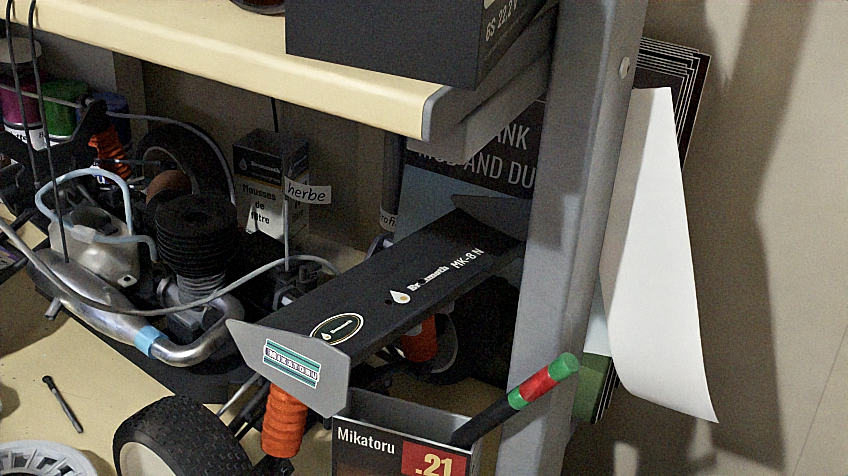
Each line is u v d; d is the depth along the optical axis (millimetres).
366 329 591
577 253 554
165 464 603
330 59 421
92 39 467
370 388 706
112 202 859
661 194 579
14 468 718
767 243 830
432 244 674
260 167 972
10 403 807
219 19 458
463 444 621
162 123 1107
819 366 859
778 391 890
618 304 627
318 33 416
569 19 486
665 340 621
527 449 634
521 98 480
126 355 761
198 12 464
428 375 768
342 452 654
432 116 398
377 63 414
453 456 624
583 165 520
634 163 578
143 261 835
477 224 701
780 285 842
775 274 839
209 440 608
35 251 848
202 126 1080
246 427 671
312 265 785
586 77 496
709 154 818
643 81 729
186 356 690
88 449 769
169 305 763
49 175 868
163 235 703
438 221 695
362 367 711
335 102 416
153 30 447
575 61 494
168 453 597
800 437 902
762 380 893
